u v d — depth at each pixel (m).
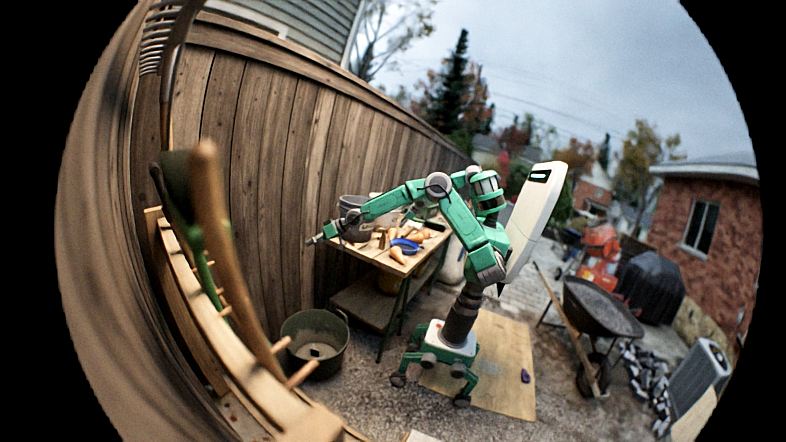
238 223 0.808
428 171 2.888
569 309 1.550
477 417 1.024
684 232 2.428
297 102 0.866
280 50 0.637
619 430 0.696
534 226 0.728
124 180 0.224
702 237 2.191
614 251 2.202
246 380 0.178
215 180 0.117
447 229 1.969
